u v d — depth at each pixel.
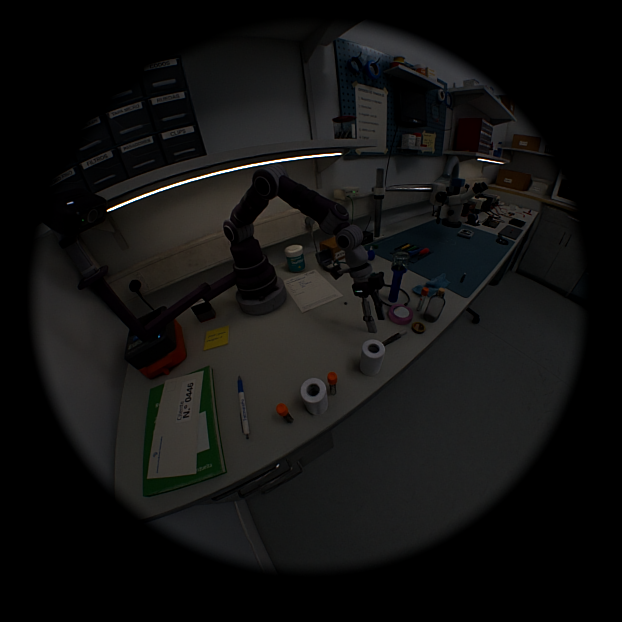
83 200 0.180
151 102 0.229
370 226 0.994
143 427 0.307
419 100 0.656
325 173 0.703
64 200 0.154
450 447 0.703
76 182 0.284
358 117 0.613
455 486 0.564
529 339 1.030
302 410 0.328
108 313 0.492
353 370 0.381
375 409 0.937
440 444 0.727
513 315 1.234
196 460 0.250
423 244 0.802
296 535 0.525
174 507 0.196
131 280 0.485
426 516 0.504
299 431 0.298
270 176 0.290
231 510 0.525
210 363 0.437
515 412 0.718
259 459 0.265
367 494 0.629
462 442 0.703
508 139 1.390
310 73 0.461
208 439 0.280
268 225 0.650
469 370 0.991
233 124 0.460
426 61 0.582
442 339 1.213
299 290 0.636
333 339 0.454
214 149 0.474
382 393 1.001
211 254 0.594
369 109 0.612
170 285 0.610
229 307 0.612
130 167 0.293
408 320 0.447
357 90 0.546
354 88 0.538
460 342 1.163
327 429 0.300
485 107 0.848
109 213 0.397
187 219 0.539
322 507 0.611
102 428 0.285
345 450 0.798
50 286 0.282
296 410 0.329
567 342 0.896
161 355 0.397
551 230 1.166
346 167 0.734
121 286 0.475
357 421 0.902
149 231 0.492
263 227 0.644
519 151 1.320
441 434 0.762
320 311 0.540
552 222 1.139
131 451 0.263
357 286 0.341
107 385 0.368
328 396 0.344
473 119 0.778
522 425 0.654
